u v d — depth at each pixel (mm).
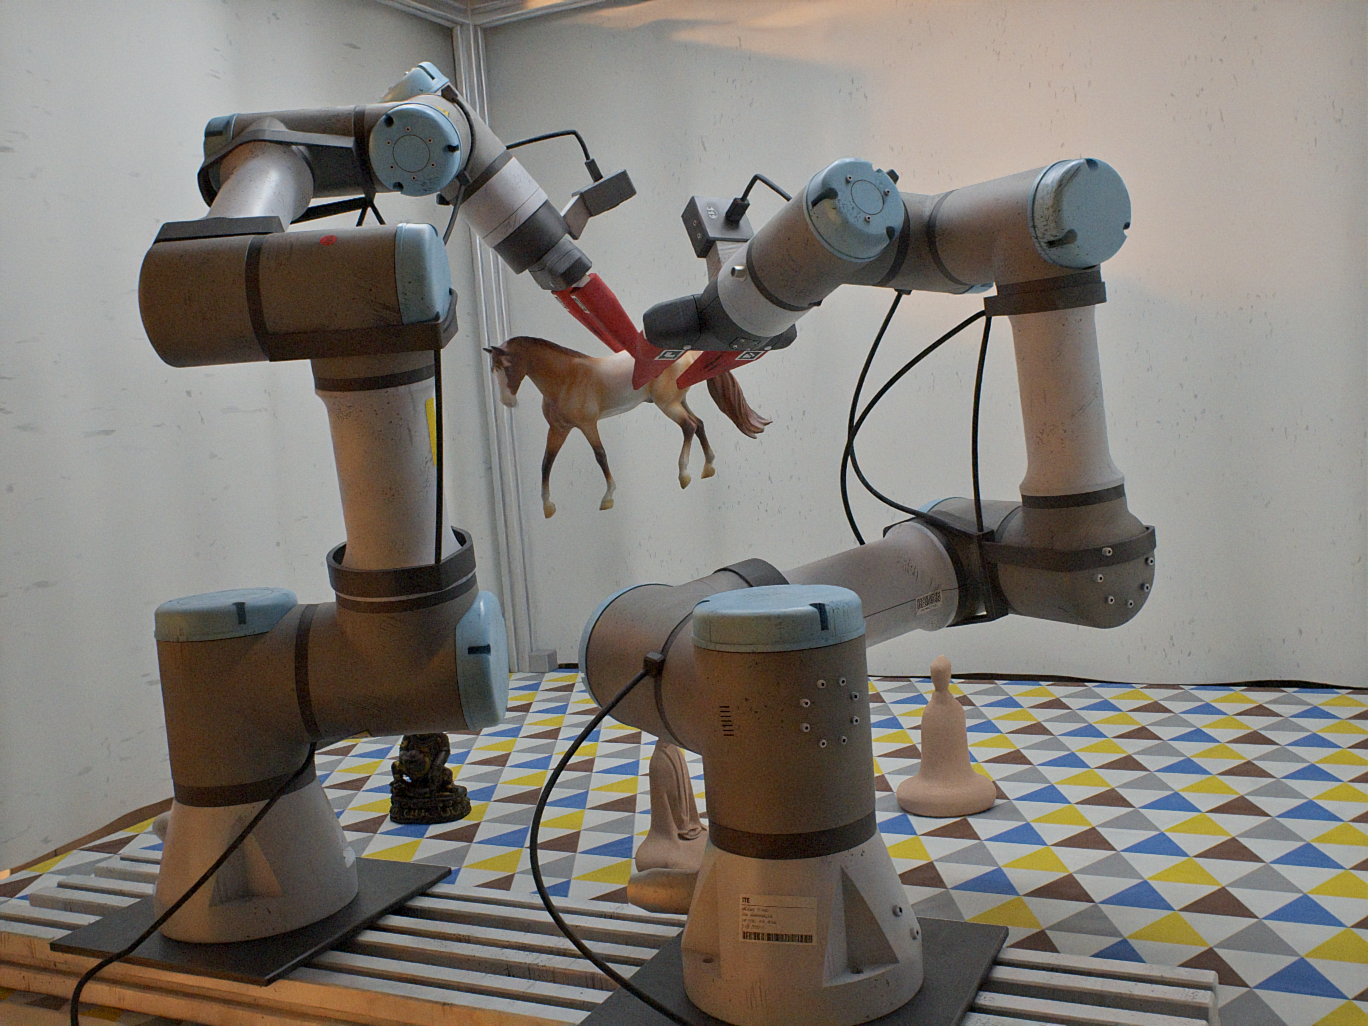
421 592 812
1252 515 1438
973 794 1088
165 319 769
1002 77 1489
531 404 1814
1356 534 1380
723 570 830
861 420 861
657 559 1732
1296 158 1371
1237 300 1416
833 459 1623
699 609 688
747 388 1655
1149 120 1422
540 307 1791
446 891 898
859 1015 658
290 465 1491
